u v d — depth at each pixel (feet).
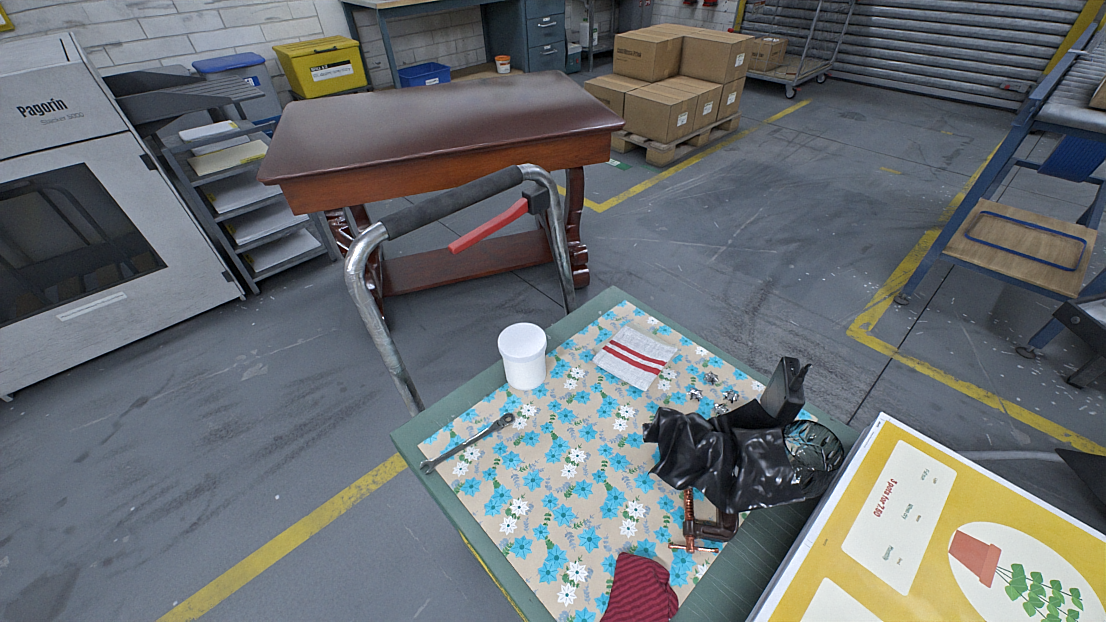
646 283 6.749
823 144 10.500
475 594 3.727
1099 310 2.694
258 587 3.796
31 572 3.920
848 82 14.103
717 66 9.776
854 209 8.249
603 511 1.816
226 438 4.898
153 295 5.754
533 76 6.334
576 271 6.411
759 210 8.282
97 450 4.823
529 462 1.986
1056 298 5.057
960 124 11.257
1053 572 1.380
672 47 9.923
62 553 4.038
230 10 9.630
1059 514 1.509
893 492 1.577
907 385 5.231
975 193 5.112
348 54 10.466
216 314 6.450
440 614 3.623
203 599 3.735
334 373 5.566
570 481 1.915
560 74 6.379
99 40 8.568
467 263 6.677
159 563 3.956
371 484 4.465
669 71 10.275
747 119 11.813
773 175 9.340
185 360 5.785
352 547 4.023
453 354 5.763
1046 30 10.685
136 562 3.967
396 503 4.320
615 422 2.130
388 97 5.780
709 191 8.863
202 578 3.858
